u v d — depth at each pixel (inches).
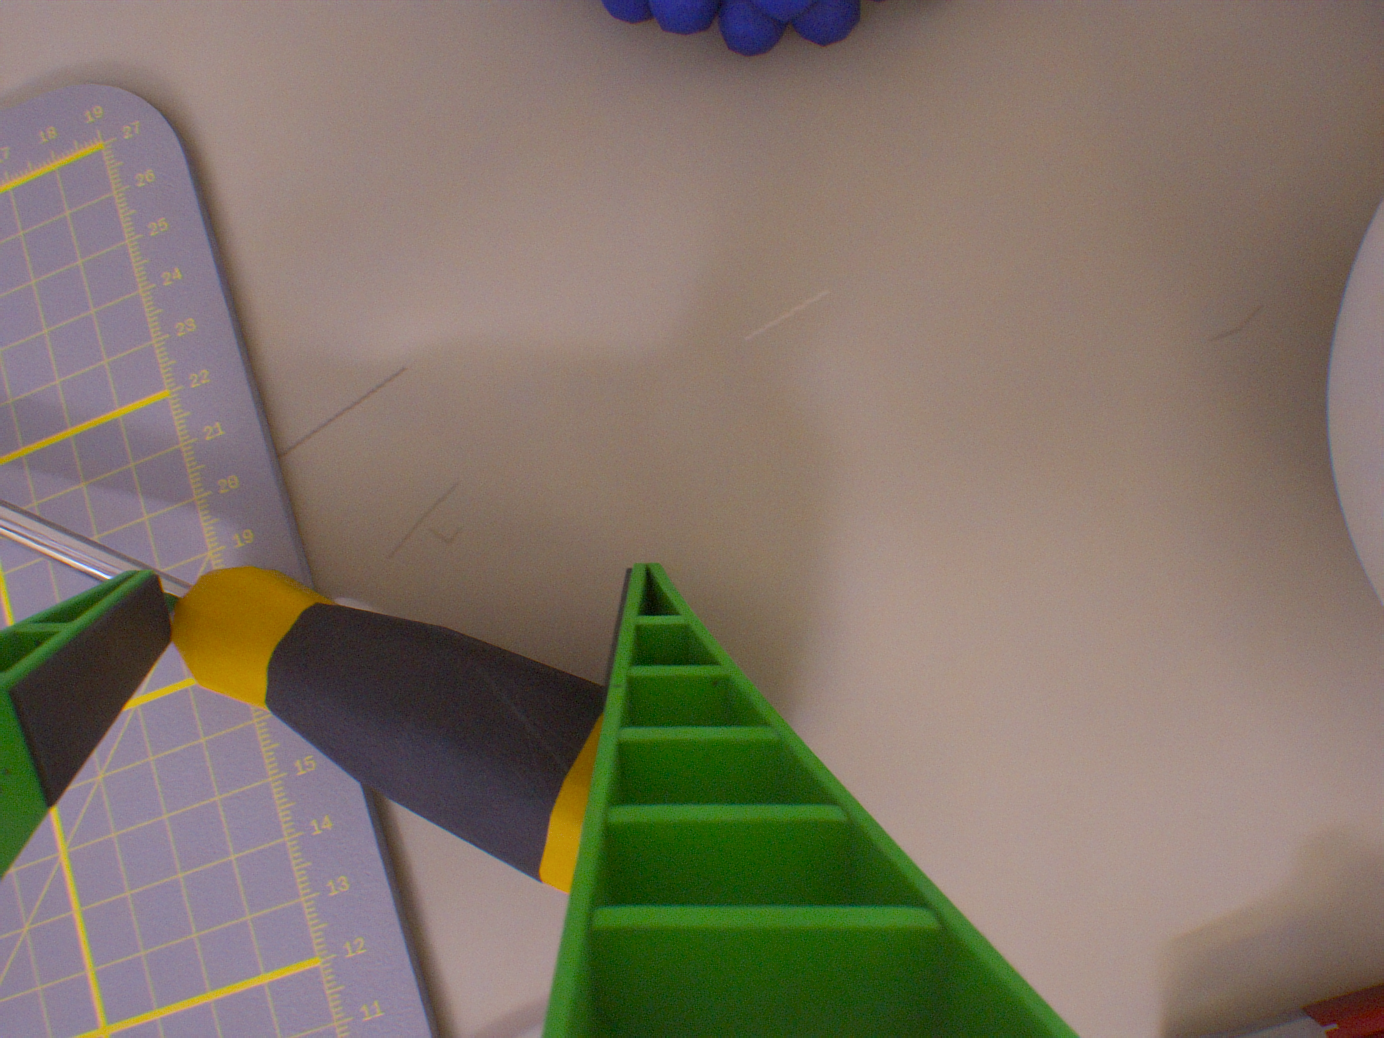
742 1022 3.63
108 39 8.12
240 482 7.36
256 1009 6.90
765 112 7.16
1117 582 6.44
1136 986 6.16
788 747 4.45
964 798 6.44
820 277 6.97
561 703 5.85
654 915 3.51
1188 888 6.18
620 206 7.26
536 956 6.77
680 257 7.14
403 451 7.32
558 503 7.09
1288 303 6.46
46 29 8.23
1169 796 6.25
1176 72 6.73
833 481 6.80
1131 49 6.80
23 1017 7.17
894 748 6.54
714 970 3.54
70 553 6.99
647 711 5.16
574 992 3.20
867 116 7.04
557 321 7.24
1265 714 6.22
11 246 7.89
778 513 6.83
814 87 7.12
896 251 6.90
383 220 7.55
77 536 7.10
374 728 5.91
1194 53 6.73
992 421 6.67
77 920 7.18
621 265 7.21
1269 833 6.14
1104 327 6.62
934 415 6.74
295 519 7.40
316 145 7.71
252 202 7.75
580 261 7.26
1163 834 6.23
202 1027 6.95
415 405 7.34
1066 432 6.59
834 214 7.00
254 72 7.87
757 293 7.03
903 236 6.91
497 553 7.12
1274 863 6.12
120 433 7.56
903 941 3.45
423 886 6.94
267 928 6.95
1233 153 6.61
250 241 7.71
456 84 7.58
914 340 6.81
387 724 5.89
